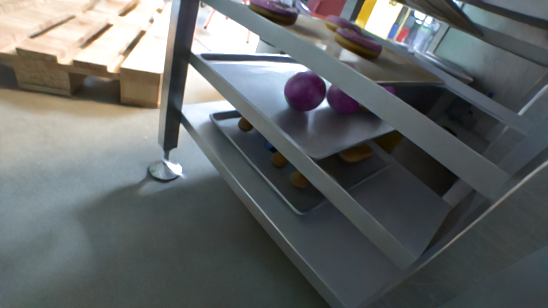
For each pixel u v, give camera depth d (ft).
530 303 0.773
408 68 1.800
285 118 1.531
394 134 2.965
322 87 1.530
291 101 1.553
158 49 3.278
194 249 1.857
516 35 3.894
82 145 2.224
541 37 3.706
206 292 1.641
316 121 1.631
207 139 1.845
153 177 2.241
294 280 1.918
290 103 1.574
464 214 2.719
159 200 2.080
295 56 1.085
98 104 2.742
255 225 2.213
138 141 2.517
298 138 1.404
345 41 1.422
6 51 2.320
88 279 1.444
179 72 1.750
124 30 3.459
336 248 1.454
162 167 2.277
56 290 1.346
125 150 2.366
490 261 0.601
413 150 4.515
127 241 1.718
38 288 1.326
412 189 2.212
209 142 1.827
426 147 0.787
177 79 1.776
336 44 1.528
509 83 4.088
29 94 2.492
